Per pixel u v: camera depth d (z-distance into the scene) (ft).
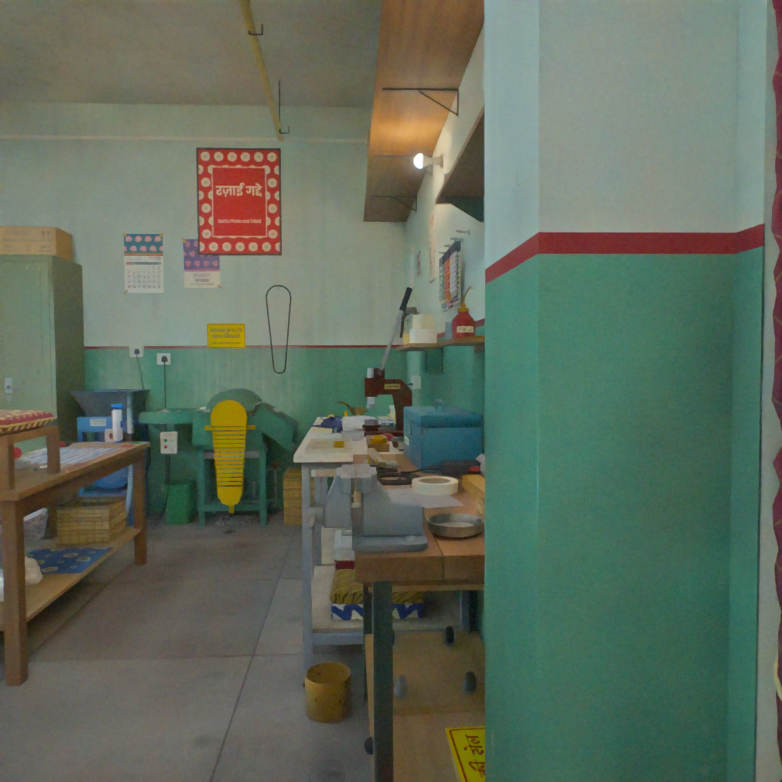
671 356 2.411
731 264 2.410
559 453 2.403
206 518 15.941
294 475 16.788
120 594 10.708
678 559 2.443
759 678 2.306
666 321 2.405
